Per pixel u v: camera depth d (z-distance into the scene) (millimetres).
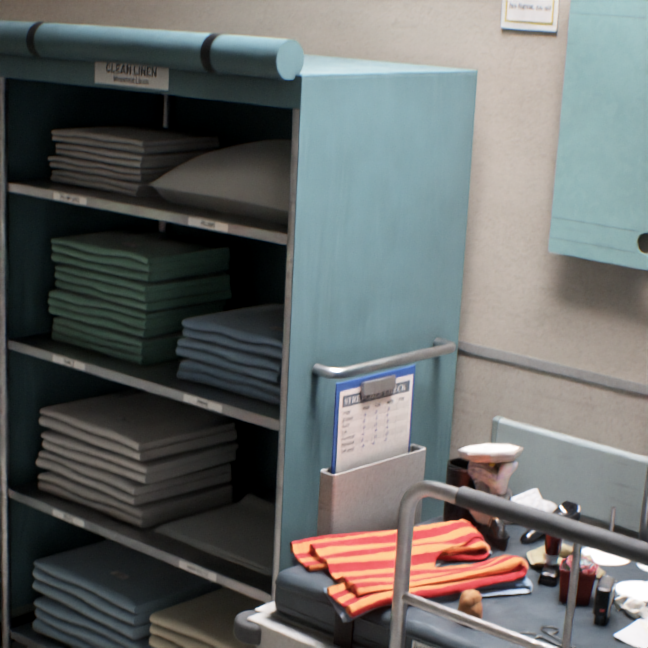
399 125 3016
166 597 3602
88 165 3415
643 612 2619
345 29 3434
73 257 3518
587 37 2973
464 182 3203
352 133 2926
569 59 3011
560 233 3101
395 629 2506
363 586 2641
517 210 3212
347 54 3445
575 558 2238
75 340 3553
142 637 3578
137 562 3770
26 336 3638
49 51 3206
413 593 2641
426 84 3043
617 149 2974
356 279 3037
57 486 3665
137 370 3369
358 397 2917
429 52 3287
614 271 3078
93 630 3684
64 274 3549
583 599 2665
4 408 3648
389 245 3082
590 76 2985
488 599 2684
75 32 3138
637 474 3103
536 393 3267
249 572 3260
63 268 3543
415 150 3068
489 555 2874
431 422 3322
